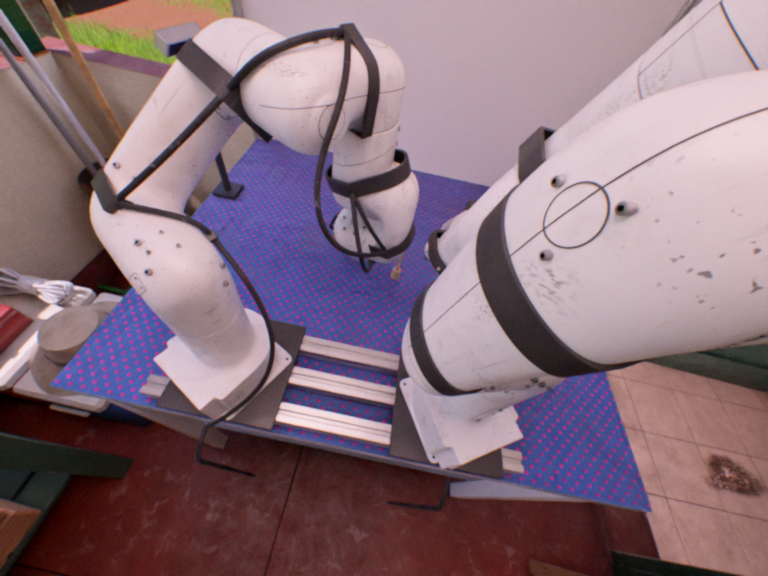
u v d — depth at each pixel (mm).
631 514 1161
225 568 923
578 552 1066
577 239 83
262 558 947
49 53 1015
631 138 75
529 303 101
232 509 1009
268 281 625
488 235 122
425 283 680
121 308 546
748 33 114
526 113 779
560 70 696
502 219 116
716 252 63
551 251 91
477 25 658
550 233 91
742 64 117
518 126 807
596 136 85
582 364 97
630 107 83
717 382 1586
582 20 624
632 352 86
